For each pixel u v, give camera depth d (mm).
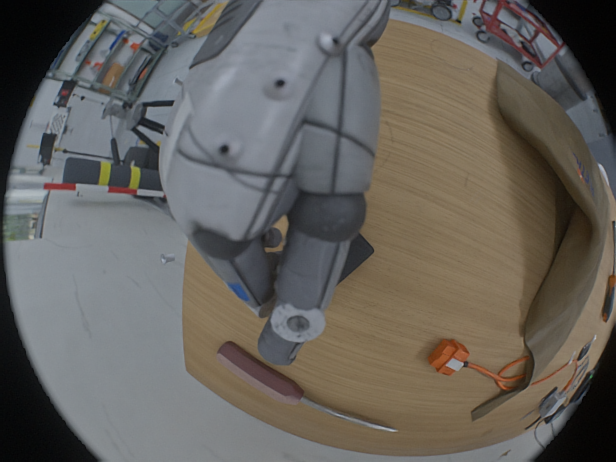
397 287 149
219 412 195
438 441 134
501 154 115
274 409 190
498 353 120
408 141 140
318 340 167
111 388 105
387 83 138
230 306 189
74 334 115
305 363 173
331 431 173
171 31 1242
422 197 140
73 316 140
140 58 1145
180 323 354
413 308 146
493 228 124
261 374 163
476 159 124
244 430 180
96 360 122
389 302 151
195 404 187
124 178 763
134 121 381
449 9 421
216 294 193
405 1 644
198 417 166
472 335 131
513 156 111
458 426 127
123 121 1530
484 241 127
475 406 123
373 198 150
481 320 128
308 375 173
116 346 183
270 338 60
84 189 412
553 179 93
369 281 154
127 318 262
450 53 114
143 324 281
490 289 126
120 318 247
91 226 449
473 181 127
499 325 122
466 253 132
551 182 95
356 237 145
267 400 191
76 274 226
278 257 113
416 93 133
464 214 131
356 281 157
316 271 51
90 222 466
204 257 65
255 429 189
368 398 159
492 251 125
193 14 1244
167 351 260
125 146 1482
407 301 147
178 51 1242
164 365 226
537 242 107
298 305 53
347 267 148
